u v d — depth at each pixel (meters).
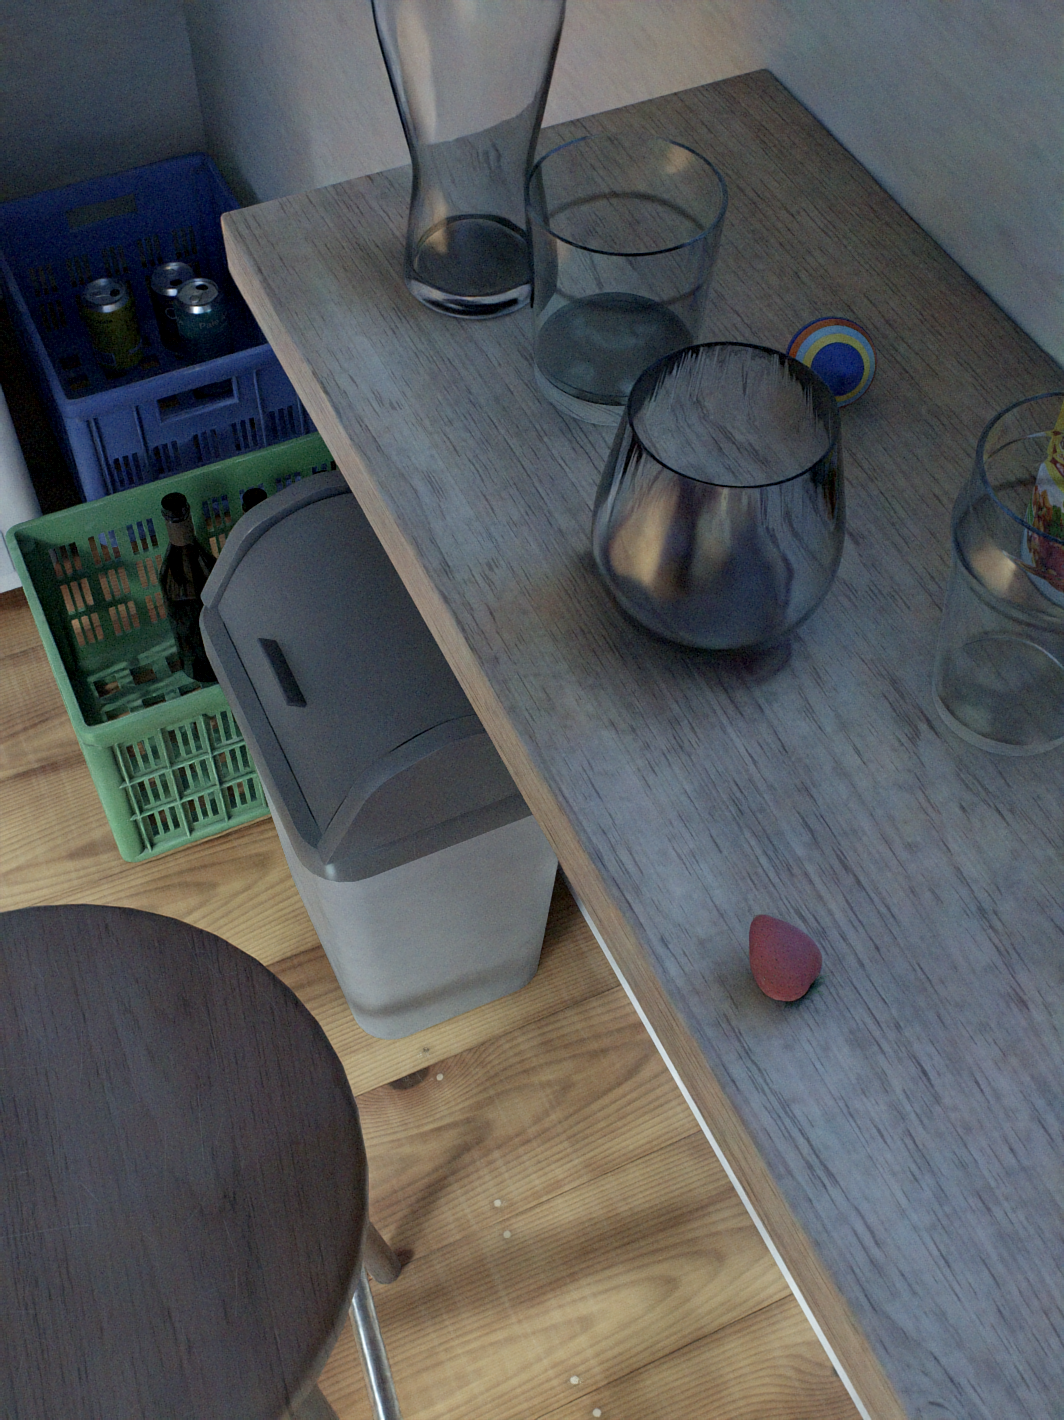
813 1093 0.520
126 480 1.970
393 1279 1.493
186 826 1.743
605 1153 1.573
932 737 0.604
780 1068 0.525
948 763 0.597
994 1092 0.520
